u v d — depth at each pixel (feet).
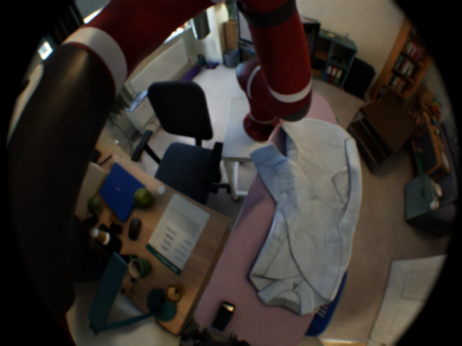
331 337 2.503
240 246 1.512
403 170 4.287
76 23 1.276
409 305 1.368
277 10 0.365
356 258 3.454
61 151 0.181
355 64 5.056
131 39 0.323
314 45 3.633
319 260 1.310
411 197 3.381
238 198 4.491
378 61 4.563
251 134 2.479
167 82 2.313
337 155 1.797
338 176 1.664
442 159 2.121
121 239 2.055
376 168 4.533
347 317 2.691
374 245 3.470
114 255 0.797
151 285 1.748
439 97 2.585
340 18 4.110
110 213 2.258
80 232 1.556
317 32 3.210
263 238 1.523
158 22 0.362
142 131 5.795
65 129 0.185
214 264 2.475
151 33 0.386
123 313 1.307
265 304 1.204
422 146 3.788
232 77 7.224
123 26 0.275
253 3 0.349
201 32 5.488
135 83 5.231
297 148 1.739
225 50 7.183
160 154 5.647
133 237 1.996
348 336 2.347
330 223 1.436
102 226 2.123
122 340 0.853
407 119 3.704
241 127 2.597
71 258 0.946
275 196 1.663
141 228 2.118
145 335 1.168
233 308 1.230
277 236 1.384
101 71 0.248
